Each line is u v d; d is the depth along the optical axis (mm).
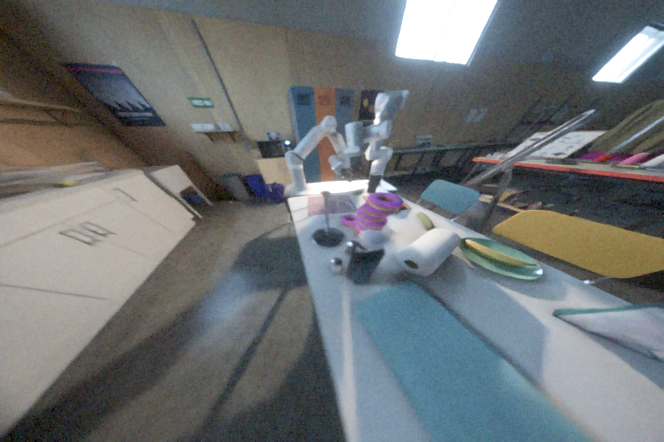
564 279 376
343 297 352
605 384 221
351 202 844
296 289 996
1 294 566
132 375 652
